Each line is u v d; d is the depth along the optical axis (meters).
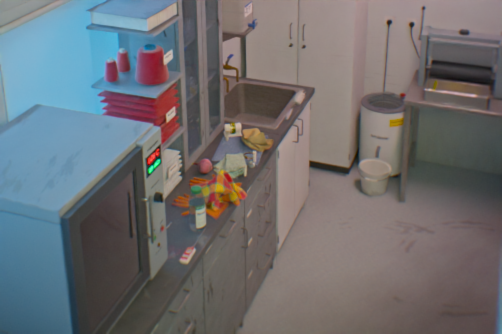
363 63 5.257
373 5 5.163
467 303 3.957
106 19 3.112
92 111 3.470
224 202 3.321
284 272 4.226
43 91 3.078
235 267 3.534
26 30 2.921
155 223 2.738
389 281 4.134
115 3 3.217
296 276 4.190
